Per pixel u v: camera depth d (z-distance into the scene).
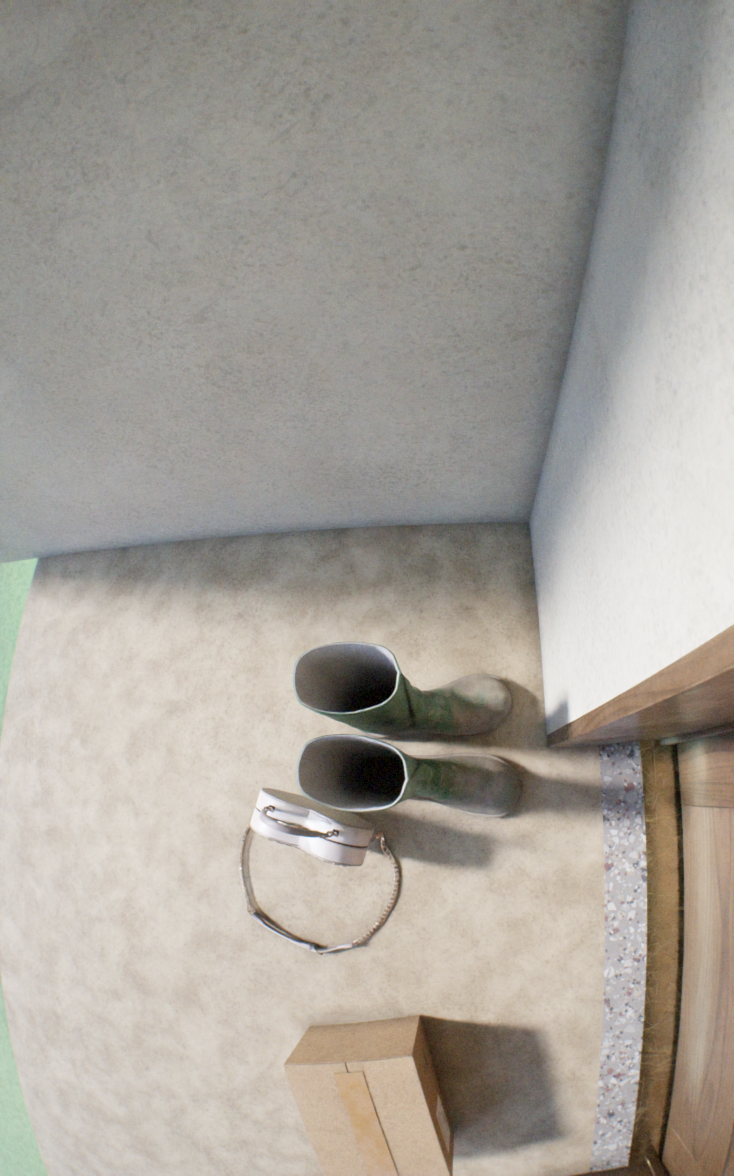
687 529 0.304
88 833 0.830
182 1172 0.547
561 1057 0.659
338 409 0.681
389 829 0.824
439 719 0.801
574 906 0.760
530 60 0.229
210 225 0.375
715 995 0.558
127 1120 0.591
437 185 0.359
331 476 0.846
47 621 1.000
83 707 0.923
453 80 0.252
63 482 0.775
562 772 0.842
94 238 0.350
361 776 0.811
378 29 0.202
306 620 0.962
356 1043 0.620
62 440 0.662
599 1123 0.595
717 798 0.660
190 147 0.284
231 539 1.036
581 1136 0.587
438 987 0.723
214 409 0.656
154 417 0.653
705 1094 0.489
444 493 0.908
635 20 0.166
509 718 0.879
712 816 0.671
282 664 0.935
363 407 0.680
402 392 0.653
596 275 0.418
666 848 0.777
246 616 0.972
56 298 0.407
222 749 0.883
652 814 0.801
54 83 0.166
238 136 0.285
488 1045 0.678
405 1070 0.551
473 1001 0.711
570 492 0.636
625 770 0.835
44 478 0.752
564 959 0.728
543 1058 0.661
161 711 0.913
